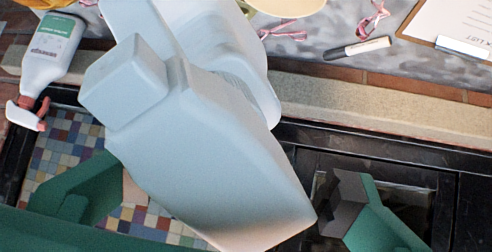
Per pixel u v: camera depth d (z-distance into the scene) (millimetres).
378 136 673
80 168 88
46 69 646
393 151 664
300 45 648
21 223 61
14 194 754
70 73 734
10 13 895
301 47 654
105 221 724
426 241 648
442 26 483
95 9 659
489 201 606
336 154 683
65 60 667
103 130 794
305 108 650
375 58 627
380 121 628
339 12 529
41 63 644
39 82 645
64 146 793
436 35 507
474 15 437
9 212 63
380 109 626
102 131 793
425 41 532
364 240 104
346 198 103
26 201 760
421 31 510
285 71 723
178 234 699
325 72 712
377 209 101
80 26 690
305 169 681
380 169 663
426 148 657
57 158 786
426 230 642
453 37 498
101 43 806
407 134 653
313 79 660
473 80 600
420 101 621
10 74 817
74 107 787
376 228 99
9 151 769
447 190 631
